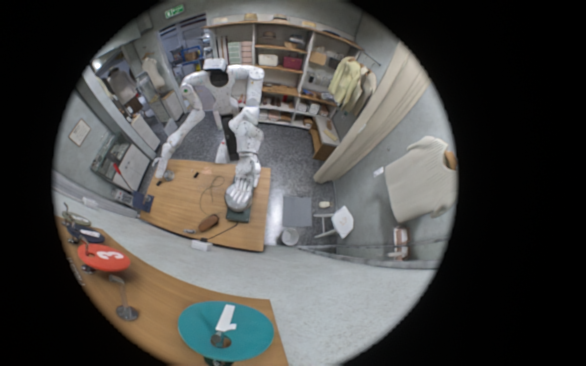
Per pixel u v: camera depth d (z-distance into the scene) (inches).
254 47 41.26
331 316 3.44
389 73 10.83
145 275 4.39
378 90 16.53
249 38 41.07
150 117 103.19
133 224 19.28
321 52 41.32
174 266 8.82
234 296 5.60
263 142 81.82
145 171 71.23
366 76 25.93
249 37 40.45
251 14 23.45
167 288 4.26
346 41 23.95
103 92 21.22
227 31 36.45
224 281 8.77
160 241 16.09
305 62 45.56
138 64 41.01
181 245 18.85
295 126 87.57
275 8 22.34
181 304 3.40
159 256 9.71
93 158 32.60
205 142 82.00
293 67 50.81
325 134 63.52
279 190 67.46
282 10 22.96
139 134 57.83
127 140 48.82
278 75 62.82
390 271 6.23
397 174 20.18
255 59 51.11
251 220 30.54
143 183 67.94
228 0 17.63
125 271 3.50
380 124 22.31
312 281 9.61
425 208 10.04
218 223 30.02
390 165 23.08
